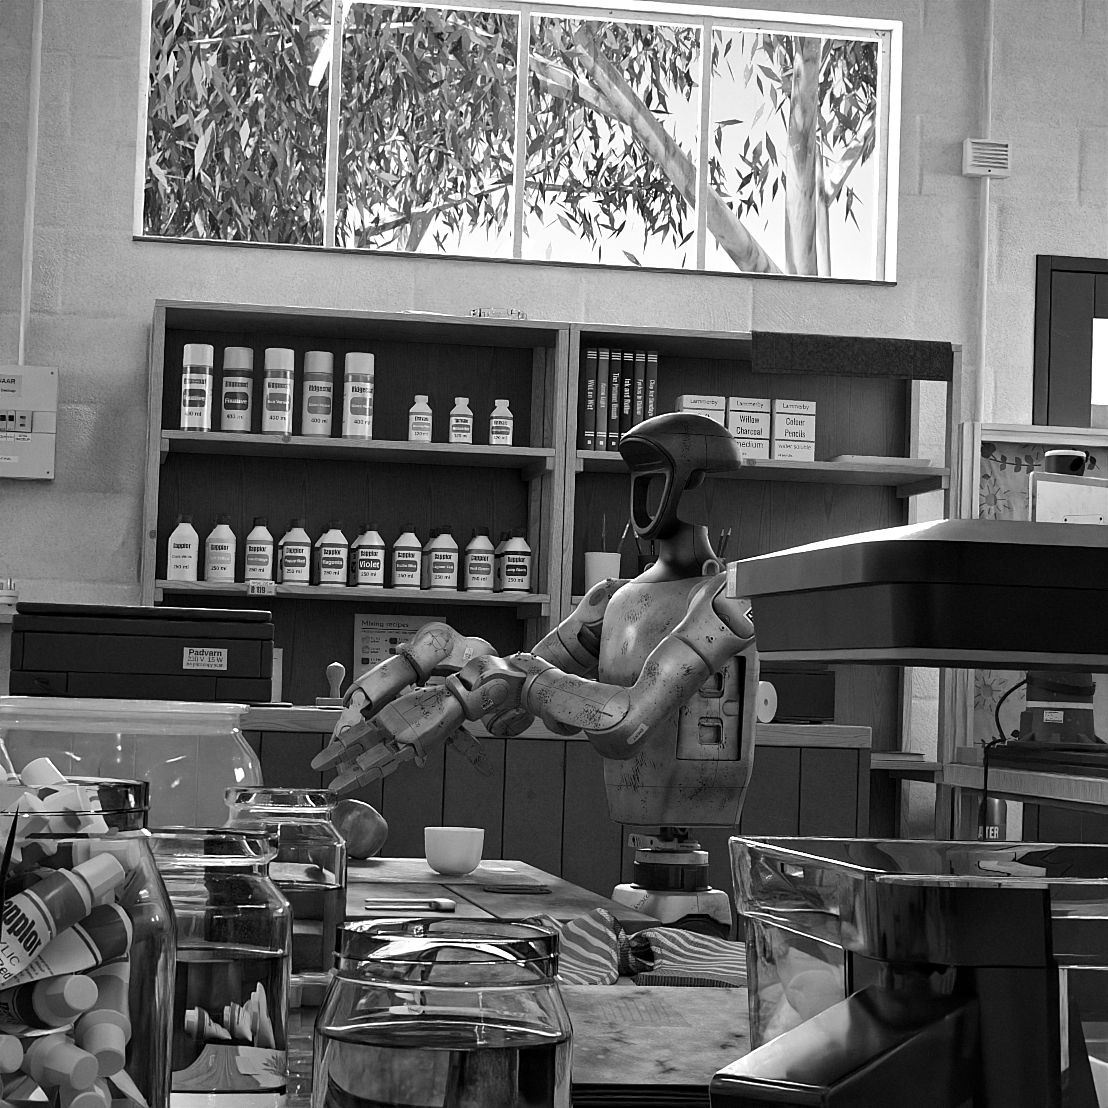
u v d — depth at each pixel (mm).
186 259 6112
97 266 6075
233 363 5853
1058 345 6465
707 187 6432
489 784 4267
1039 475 5460
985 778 5485
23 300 6023
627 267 6274
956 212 6434
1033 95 6482
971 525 475
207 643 4358
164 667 4345
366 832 3052
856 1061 431
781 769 4351
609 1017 1612
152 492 5716
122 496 6067
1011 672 5955
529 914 2416
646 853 3114
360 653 6107
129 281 6087
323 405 5882
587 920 1798
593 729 2955
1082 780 5011
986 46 6444
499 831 4267
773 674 4545
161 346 5733
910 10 6438
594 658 3277
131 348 6083
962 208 6437
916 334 6408
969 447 5923
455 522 6176
